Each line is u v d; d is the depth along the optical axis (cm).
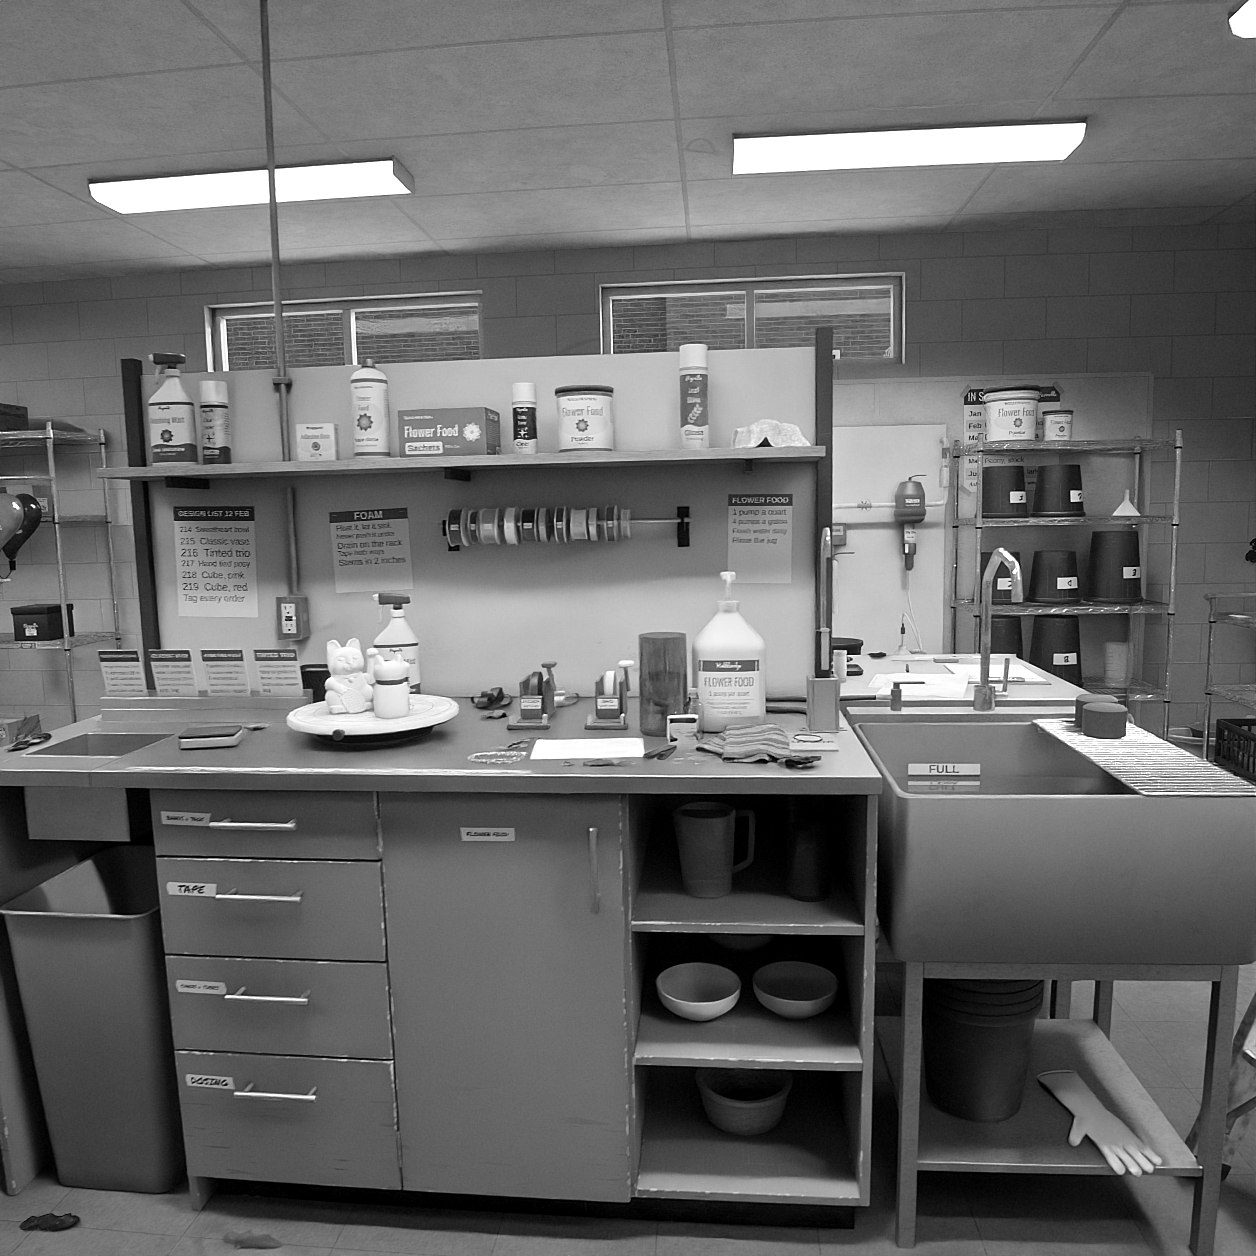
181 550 238.3
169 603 240.5
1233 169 369.0
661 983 191.0
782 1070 198.5
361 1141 177.9
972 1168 169.9
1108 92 299.7
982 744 213.5
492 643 233.5
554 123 319.4
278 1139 179.6
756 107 309.7
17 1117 191.2
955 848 160.0
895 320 468.1
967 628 475.6
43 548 518.8
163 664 211.6
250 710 211.2
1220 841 155.6
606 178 373.4
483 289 478.4
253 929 174.6
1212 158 357.3
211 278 491.1
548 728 198.5
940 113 315.9
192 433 224.3
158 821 173.8
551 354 479.1
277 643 238.9
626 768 166.5
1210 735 446.6
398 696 188.5
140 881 220.4
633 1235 178.0
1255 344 446.1
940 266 455.9
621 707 203.5
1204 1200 166.0
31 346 505.2
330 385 229.5
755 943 208.4
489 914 169.6
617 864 166.1
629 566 227.9
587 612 230.3
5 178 350.7
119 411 504.8
